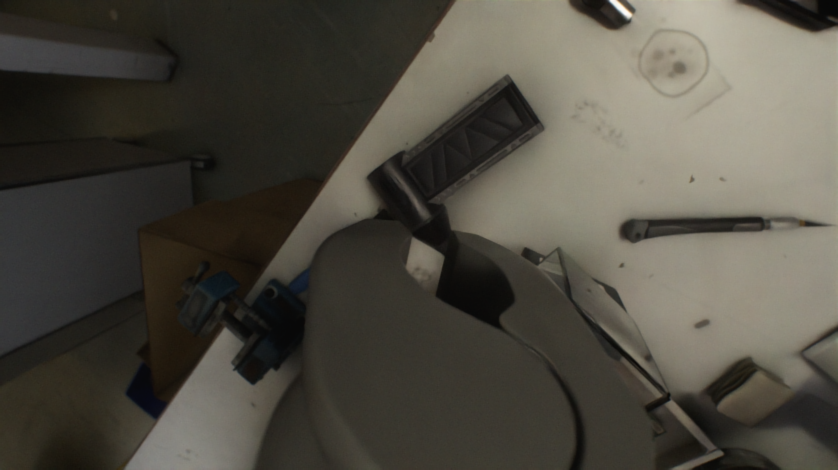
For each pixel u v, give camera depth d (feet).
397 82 1.146
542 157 1.111
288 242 1.430
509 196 1.170
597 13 0.970
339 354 0.221
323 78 3.995
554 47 1.017
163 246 2.767
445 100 1.129
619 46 0.980
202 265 1.356
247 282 3.874
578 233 1.153
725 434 1.235
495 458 0.180
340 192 1.311
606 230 1.130
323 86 4.022
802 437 1.175
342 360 0.217
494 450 0.183
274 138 4.356
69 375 6.863
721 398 1.135
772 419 1.181
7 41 2.933
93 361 6.550
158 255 2.745
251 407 1.773
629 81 0.999
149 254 2.670
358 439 0.175
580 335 0.289
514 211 1.181
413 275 1.340
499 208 1.190
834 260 1.009
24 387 7.371
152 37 4.344
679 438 1.265
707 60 0.944
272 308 1.479
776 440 1.199
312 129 4.205
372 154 1.239
